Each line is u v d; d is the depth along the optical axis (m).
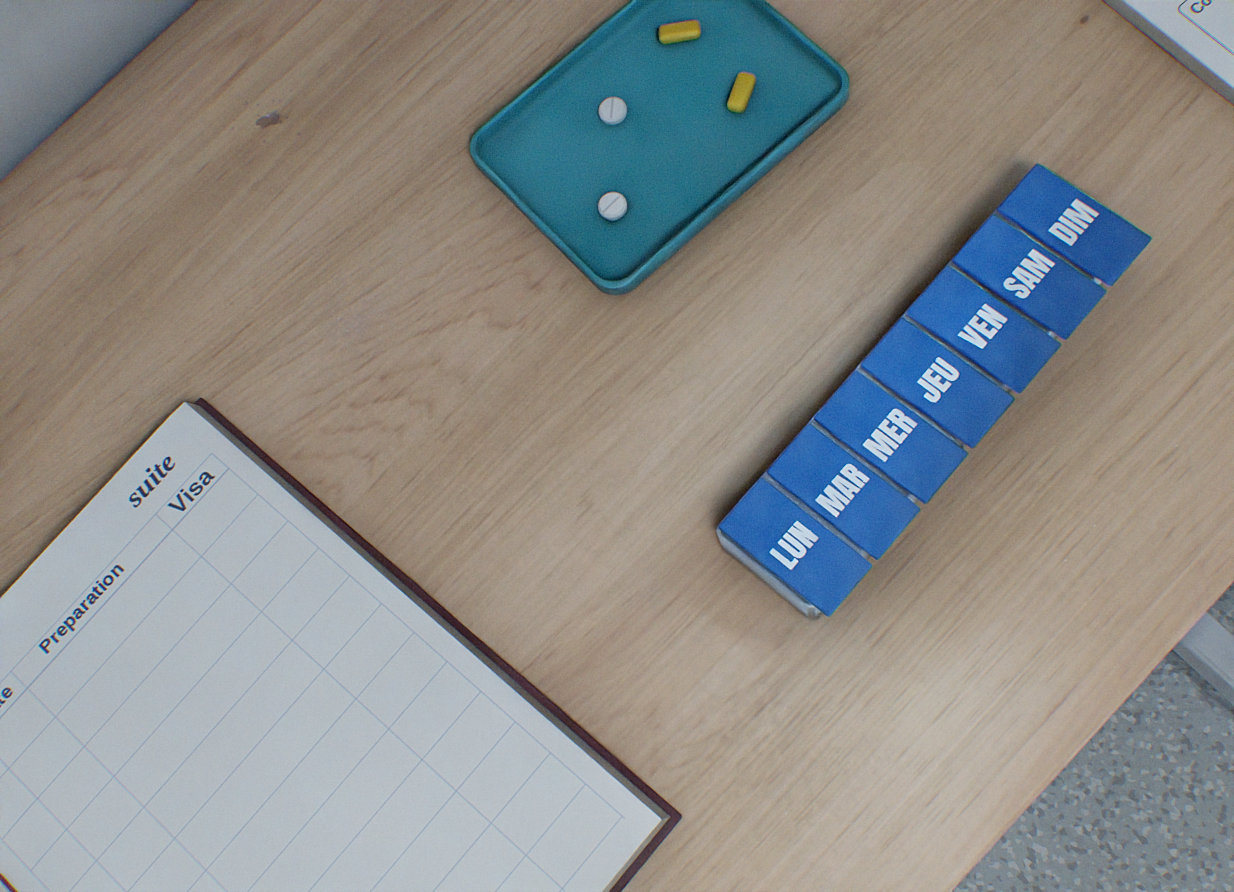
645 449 0.671
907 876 0.598
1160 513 0.627
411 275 0.717
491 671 0.635
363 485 0.687
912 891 0.596
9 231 0.760
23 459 0.718
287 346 0.715
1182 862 1.402
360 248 0.726
